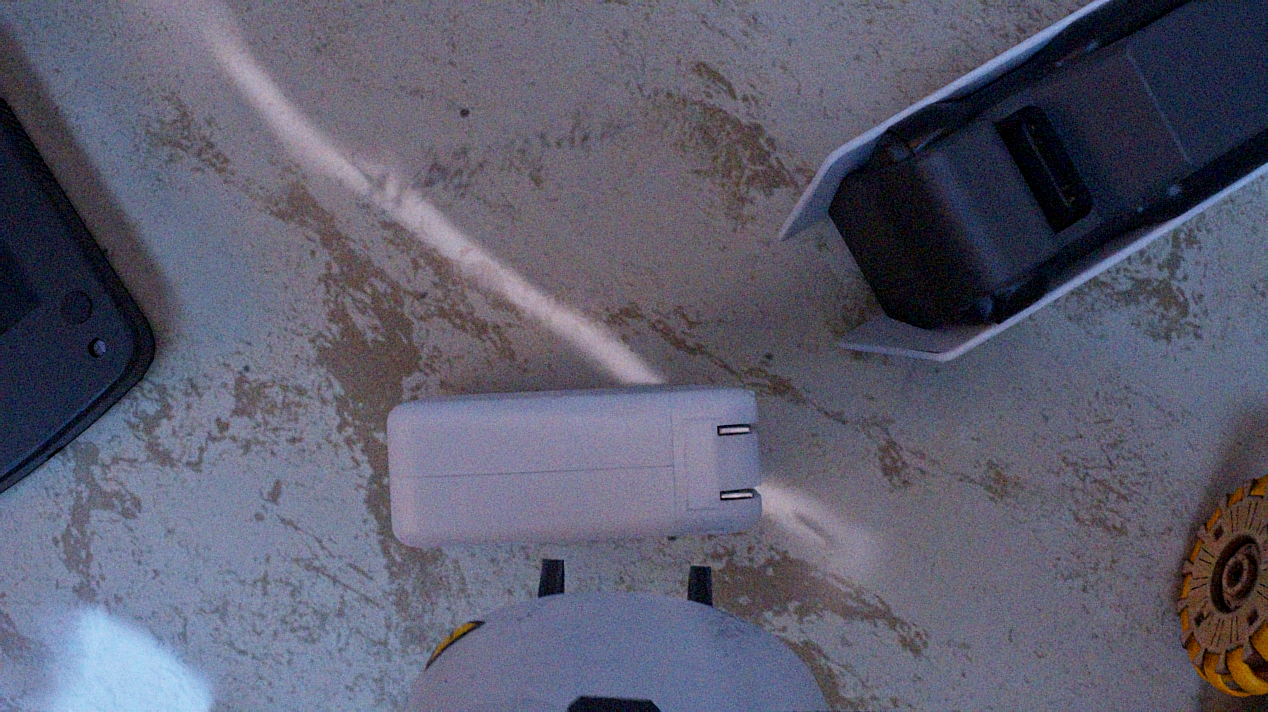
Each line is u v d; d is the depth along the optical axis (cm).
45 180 30.7
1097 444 33.9
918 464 33.6
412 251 33.0
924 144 26.7
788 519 33.4
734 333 33.4
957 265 26.2
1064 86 26.5
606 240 33.3
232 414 32.7
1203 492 34.0
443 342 33.0
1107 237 27.2
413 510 25.0
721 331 33.4
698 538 33.3
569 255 33.2
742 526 25.4
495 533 25.0
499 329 33.1
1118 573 33.8
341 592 32.8
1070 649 33.7
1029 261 25.4
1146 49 25.1
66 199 31.6
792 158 33.6
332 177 33.0
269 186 32.9
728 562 33.3
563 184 33.3
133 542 32.5
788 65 33.7
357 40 33.1
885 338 31.1
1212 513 34.0
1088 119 26.4
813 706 19.3
